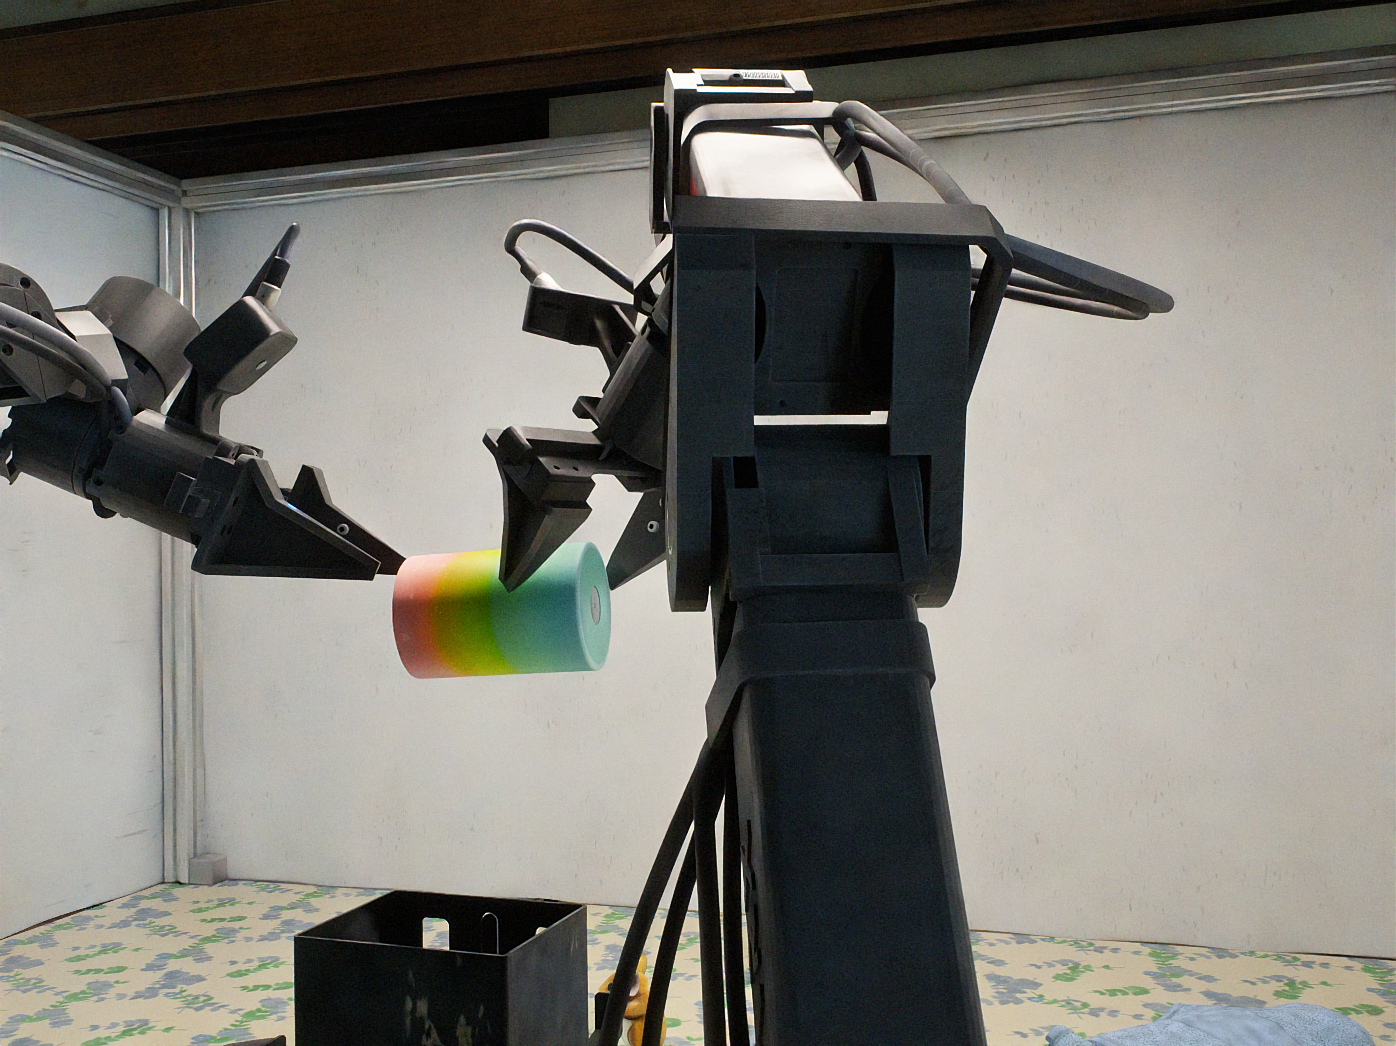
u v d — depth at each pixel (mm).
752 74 592
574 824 1348
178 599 1448
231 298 1476
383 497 1419
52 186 1326
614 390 661
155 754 1448
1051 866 1208
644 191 1332
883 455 406
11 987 1103
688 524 396
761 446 405
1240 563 1165
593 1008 1034
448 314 1393
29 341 584
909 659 373
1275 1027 858
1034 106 1187
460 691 1387
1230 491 1168
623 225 1338
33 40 1584
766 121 525
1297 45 1237
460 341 1390
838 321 409
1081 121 1200
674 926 416
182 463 697
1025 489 1220
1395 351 1133
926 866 344
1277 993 1047
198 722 1463
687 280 384
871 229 388
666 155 619
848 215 394
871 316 439
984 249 404
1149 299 472
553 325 698
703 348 387
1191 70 1149
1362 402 1141
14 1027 1009
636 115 1414
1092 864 1198
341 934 505
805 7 1329
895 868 343
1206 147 1178
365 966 469
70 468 696
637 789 1328
